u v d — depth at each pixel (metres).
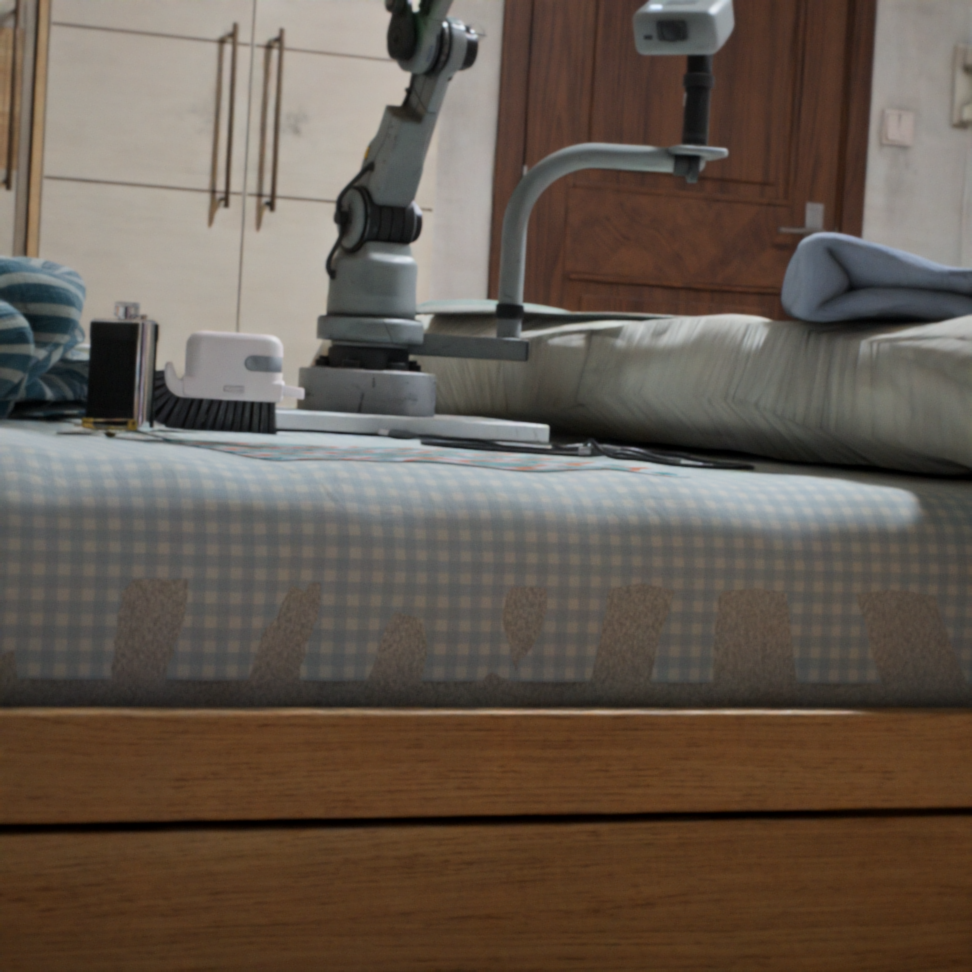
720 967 1.693
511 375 2.742
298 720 1.564
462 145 5.637
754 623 1.751
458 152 5.634
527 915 1.634
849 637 1.780
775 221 5.963
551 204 5.732
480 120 5.650
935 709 1.762
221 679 1.597
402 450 1.975
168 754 1.532
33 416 2.227
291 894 1.569
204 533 1.594
